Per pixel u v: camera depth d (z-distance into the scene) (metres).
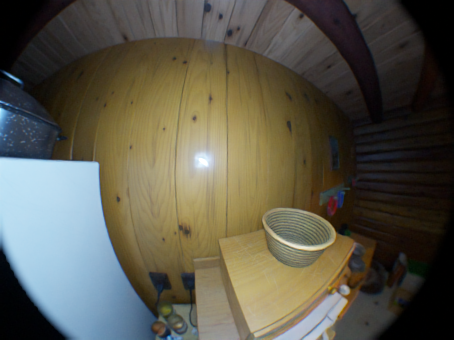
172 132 0.313
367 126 0.673
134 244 0.244
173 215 0.296
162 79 0.308
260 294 0.092
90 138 0.223
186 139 0.323
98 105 0.232
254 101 0.399
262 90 0.417
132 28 0.194
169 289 0.231
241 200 0.357
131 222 0.253
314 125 0.515
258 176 0.379
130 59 0.266
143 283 0.217
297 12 0.147
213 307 0.126
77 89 0.181
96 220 0.153
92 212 0.147
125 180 0.262
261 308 0.065
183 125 0.323
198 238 0.309
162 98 0.307
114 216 0.235
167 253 0.274
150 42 0.290
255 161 0.380
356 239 0.373
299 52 0.365
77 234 0.079
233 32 0.325
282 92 0.455
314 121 0.519
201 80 0.347
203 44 0.360
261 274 0.137
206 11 0.210
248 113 0.386
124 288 0.126
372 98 0.293
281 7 0.151
